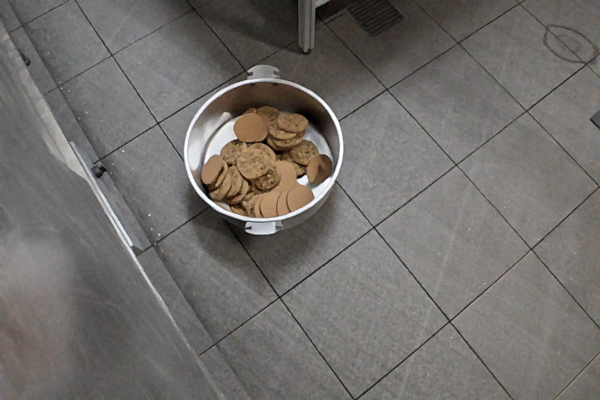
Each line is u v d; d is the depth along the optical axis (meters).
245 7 1.284
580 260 1.034
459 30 1.268
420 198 1.083
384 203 1.078
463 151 1.130
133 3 1.286
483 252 1.038
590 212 1.077
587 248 1.045
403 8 1.293
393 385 0.933
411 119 1.160
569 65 1.235
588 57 1.248
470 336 0.970
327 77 1.201
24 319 0.357
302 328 0.974
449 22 1.278
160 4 1.285
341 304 0.992
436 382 0.936
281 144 1.051
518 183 1.102
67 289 0.475
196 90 1.181
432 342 0.965
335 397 0.923
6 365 0.297
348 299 0.996
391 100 1.179
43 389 0.319
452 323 0.981
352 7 1.295
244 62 1.215
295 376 0.937
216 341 0.959
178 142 1.126
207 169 1.057
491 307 0.993
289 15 1.275
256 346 0.957
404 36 1.256
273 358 0.949
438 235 1.051
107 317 0.530
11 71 0.943
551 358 0.954
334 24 1.266
